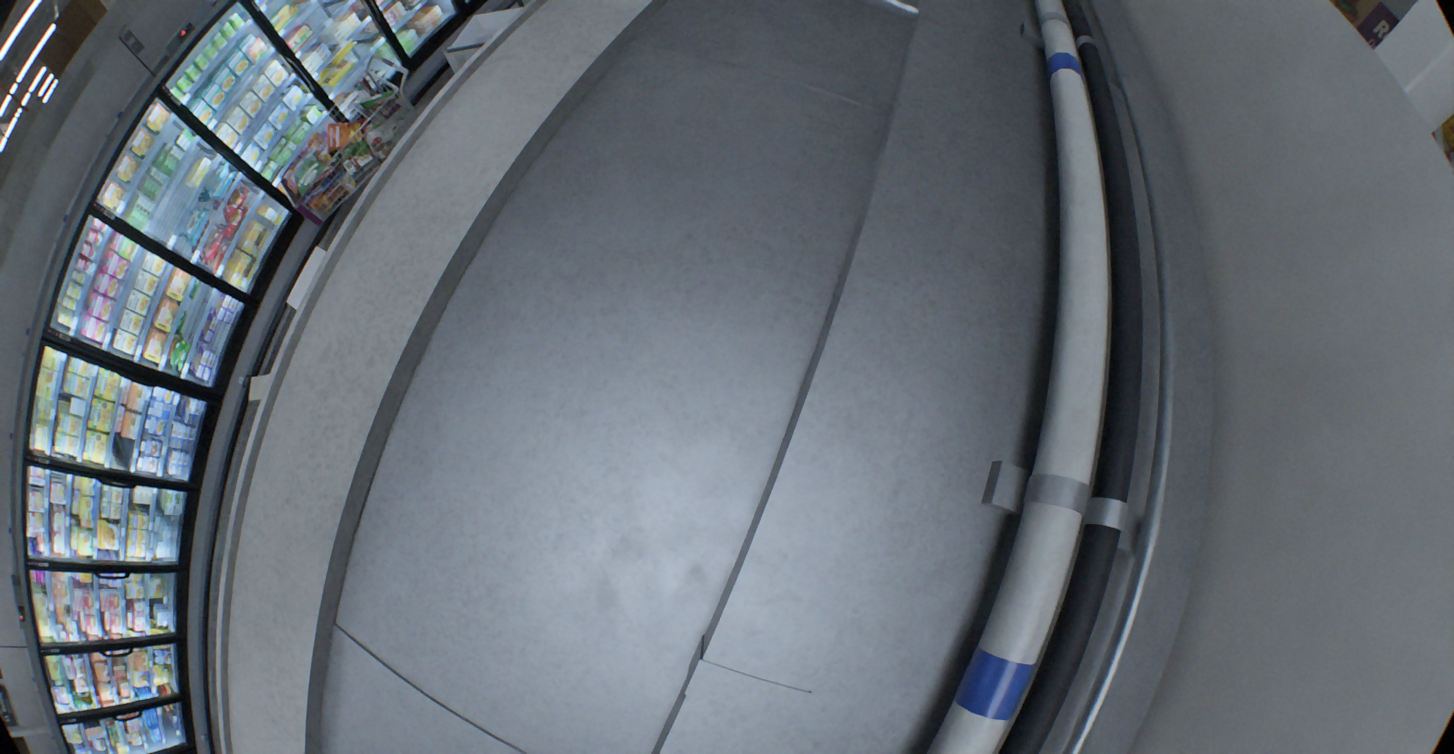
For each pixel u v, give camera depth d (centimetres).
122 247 94.3
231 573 27.5
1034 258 41.8
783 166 43.3
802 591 28.7
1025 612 27.1
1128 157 47.8
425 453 35.6
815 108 45.7
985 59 50.5
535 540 34.2
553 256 40.4
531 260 40.2
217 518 196.6
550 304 39.2
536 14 46.7
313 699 26.4
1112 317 36.6
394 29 239.1
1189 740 21.6
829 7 51.6
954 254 41.4
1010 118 47.3
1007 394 38.0
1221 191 42.4
